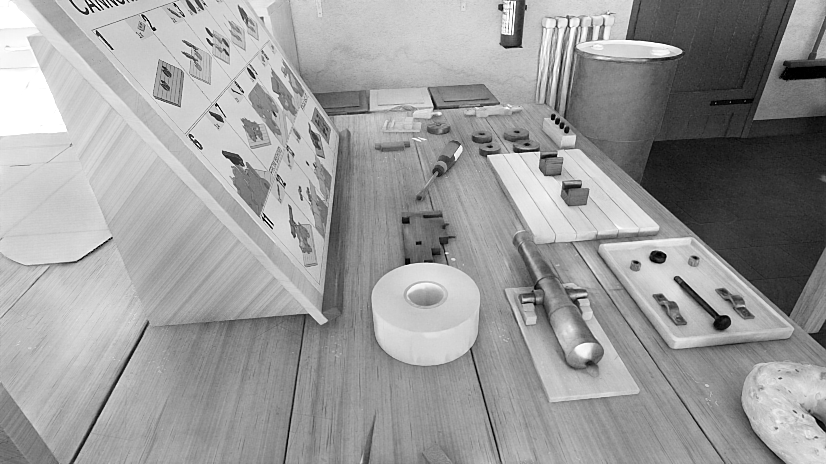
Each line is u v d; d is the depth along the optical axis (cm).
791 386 34.0
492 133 86.0
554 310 41.2
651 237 55.6
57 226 61.3
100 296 49.3
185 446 34.3
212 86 45.0
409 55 246.3
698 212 216.1
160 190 37.9
